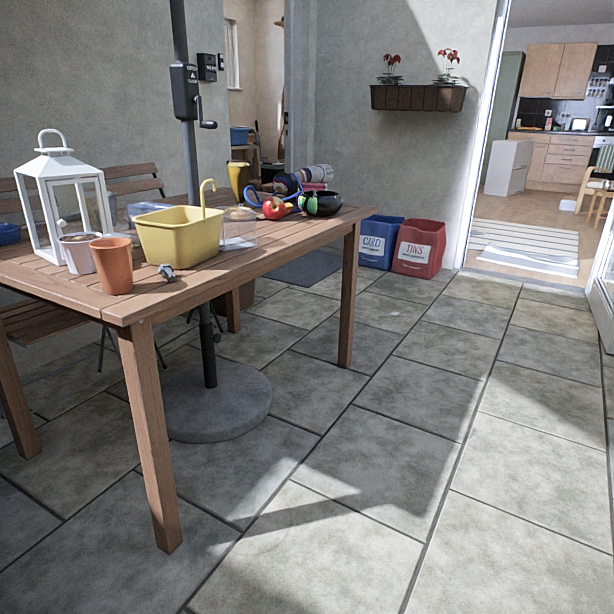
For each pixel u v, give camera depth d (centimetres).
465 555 115.4
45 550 113.2
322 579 108.3
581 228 467.0
